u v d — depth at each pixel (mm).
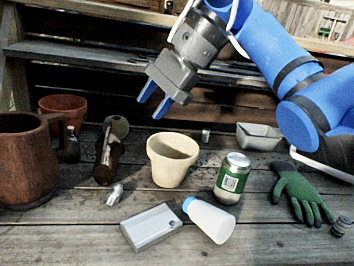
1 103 590
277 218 578
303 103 294
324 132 286
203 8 422
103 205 527
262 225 551
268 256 482
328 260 497
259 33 371
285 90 354
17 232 441
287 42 357
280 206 617
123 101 829
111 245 448
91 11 632
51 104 729
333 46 775
